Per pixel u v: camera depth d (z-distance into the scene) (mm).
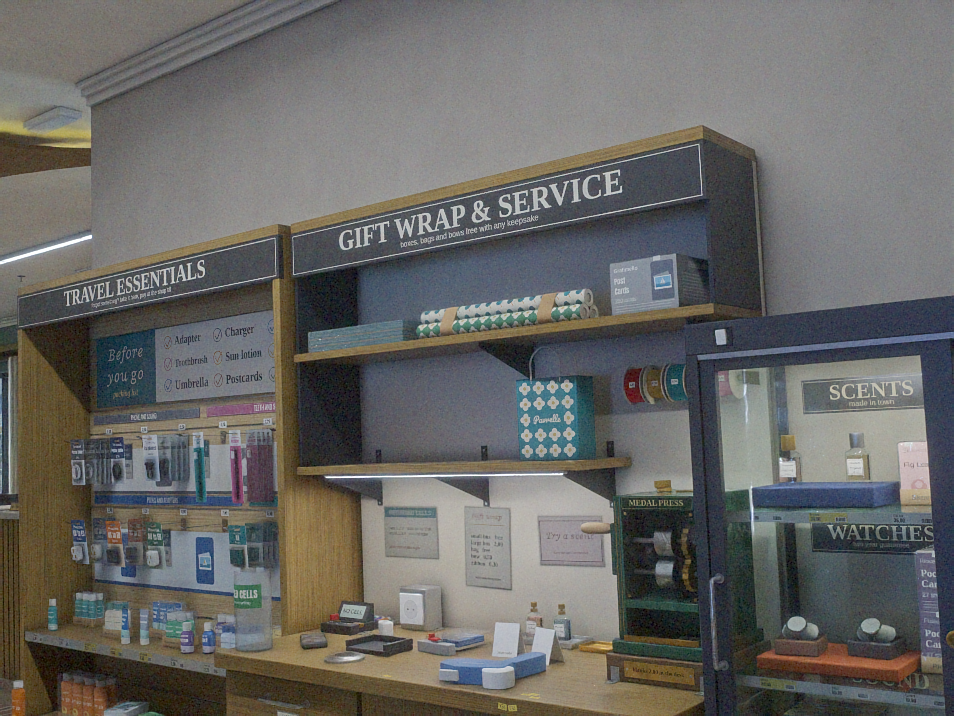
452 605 2872
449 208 2604
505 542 2763
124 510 3886
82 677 3674
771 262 2367
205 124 3722
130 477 3865
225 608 3490
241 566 3247
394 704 2280
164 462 3588
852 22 2270
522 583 2726
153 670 3733
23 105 4393
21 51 3806
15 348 10336
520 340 2565
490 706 2090
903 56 2198
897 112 2202
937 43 2155
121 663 3861
